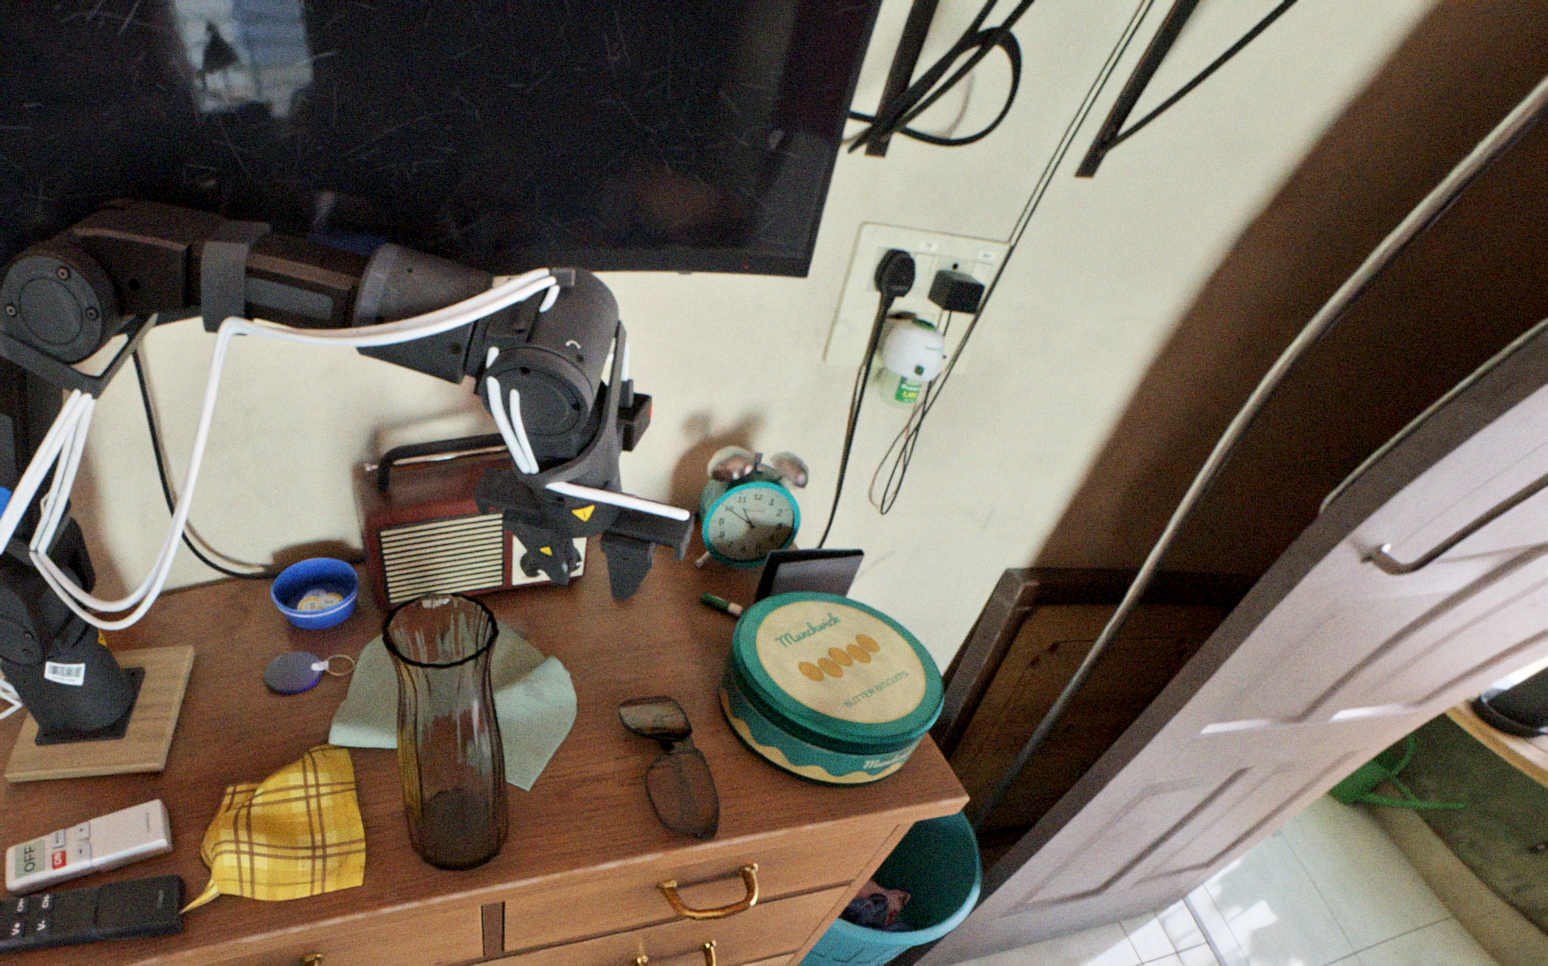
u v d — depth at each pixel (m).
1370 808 1.670
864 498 0.816
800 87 0.371
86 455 0.583
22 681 0.569
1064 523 0.888
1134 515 0.881
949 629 1.063
